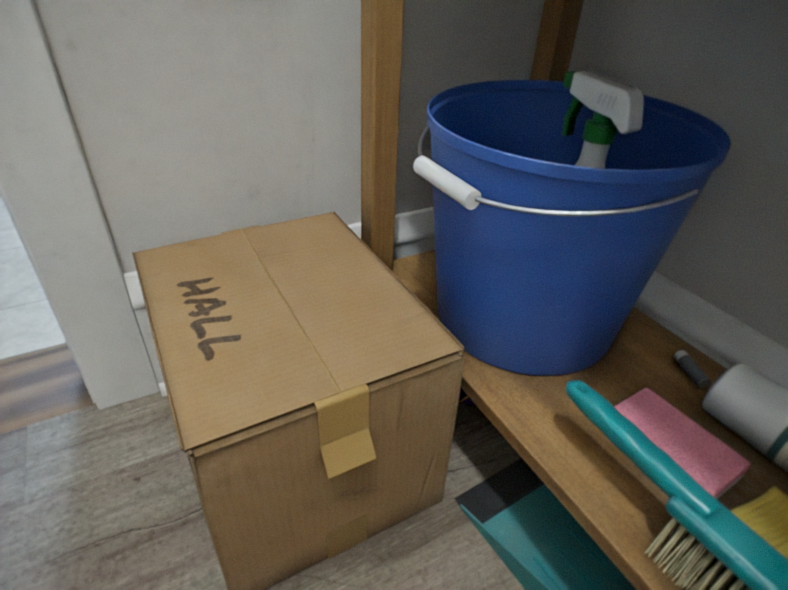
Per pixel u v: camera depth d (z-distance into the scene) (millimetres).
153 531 588
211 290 551
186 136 607
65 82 524
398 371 460
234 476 421
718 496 457
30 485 630
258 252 617
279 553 513
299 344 484
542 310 510
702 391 568
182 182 633
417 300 550
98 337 670
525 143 666
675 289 678
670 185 420
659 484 403
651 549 413
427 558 574
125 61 539
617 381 576
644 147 599
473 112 623
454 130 611
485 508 620
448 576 559
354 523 553
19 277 987
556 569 566
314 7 599
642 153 602
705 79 588
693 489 388
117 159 585
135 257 601
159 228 650
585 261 464
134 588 538
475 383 566
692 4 580
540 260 471
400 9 542
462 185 456
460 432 720
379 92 581
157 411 731
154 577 548
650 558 413
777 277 574
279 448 428
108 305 653
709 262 638
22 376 771
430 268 754
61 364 794
